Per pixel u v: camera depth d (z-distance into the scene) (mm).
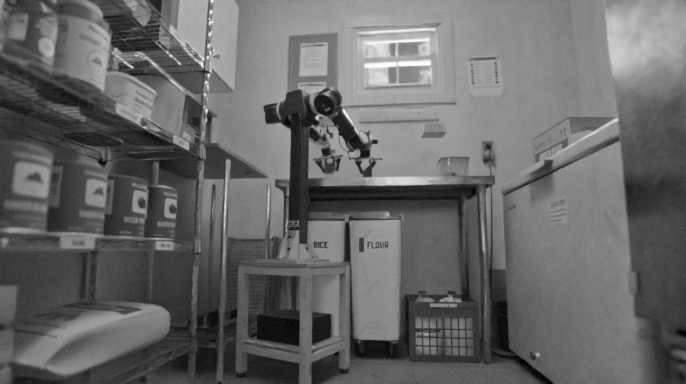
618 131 954
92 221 941
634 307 819
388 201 2480
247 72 2712
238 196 2602
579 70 2409
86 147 1421
